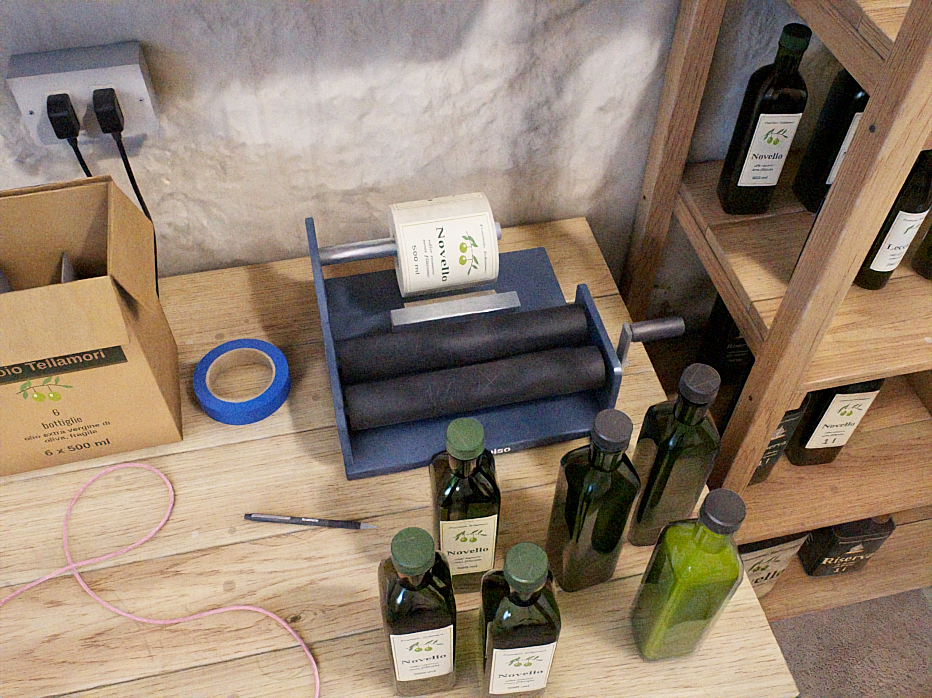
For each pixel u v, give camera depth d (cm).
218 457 98.1
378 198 114.7
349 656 83.9
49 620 85.7
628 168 120.4
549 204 122.4
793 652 170.0
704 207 115.6
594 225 127.6
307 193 111.5
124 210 86.7
